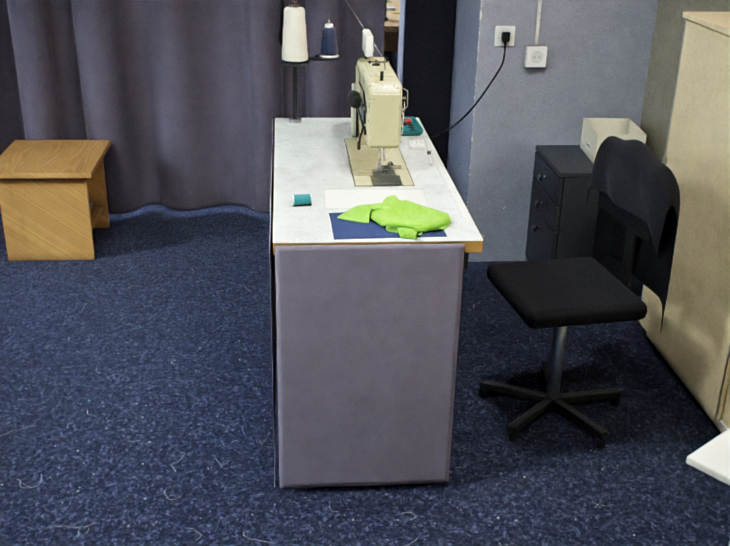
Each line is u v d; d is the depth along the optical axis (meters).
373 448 2.681
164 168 4.731
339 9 4.421
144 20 4.459
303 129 3.413
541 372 3.371
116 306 3.830
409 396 2.621
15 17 4.288
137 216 4.782
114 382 3.281
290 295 2.463
